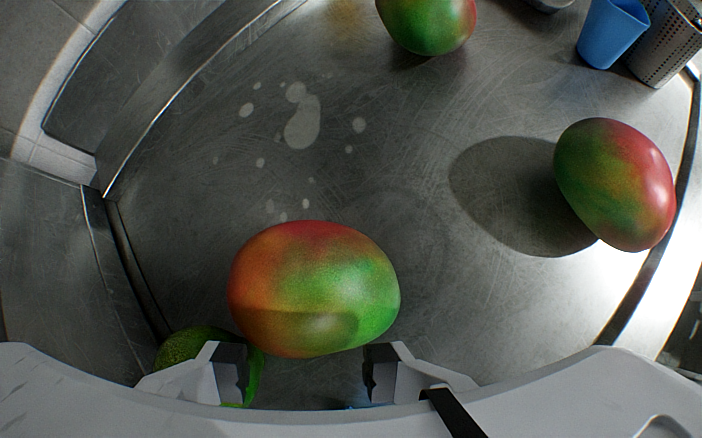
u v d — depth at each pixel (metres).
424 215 0.230
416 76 0.260
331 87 0.275
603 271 0.187
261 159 0.273
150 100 0.303
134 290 0.277
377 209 0.239
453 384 0.067
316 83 0.280
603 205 0.141
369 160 0.250
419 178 0.238
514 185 0.220
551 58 0.236
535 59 0.240
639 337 0.152
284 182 0.262
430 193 0.233
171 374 0.059
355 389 0.210
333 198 0.249
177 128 0.314
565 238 0.202
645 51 0.169
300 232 0.172
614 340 0.160
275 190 0.262
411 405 0.051
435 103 0.250
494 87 0.242
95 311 0.197
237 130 0.288
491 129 0.234
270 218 0.257
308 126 0.270
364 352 0.097
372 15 0.290
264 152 0.274
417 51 0.226
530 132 0.226
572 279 0.193
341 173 0.252
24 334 0.094
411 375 0.079
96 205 0.299
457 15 0.194
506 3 0.262
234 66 0.316
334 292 0.153
